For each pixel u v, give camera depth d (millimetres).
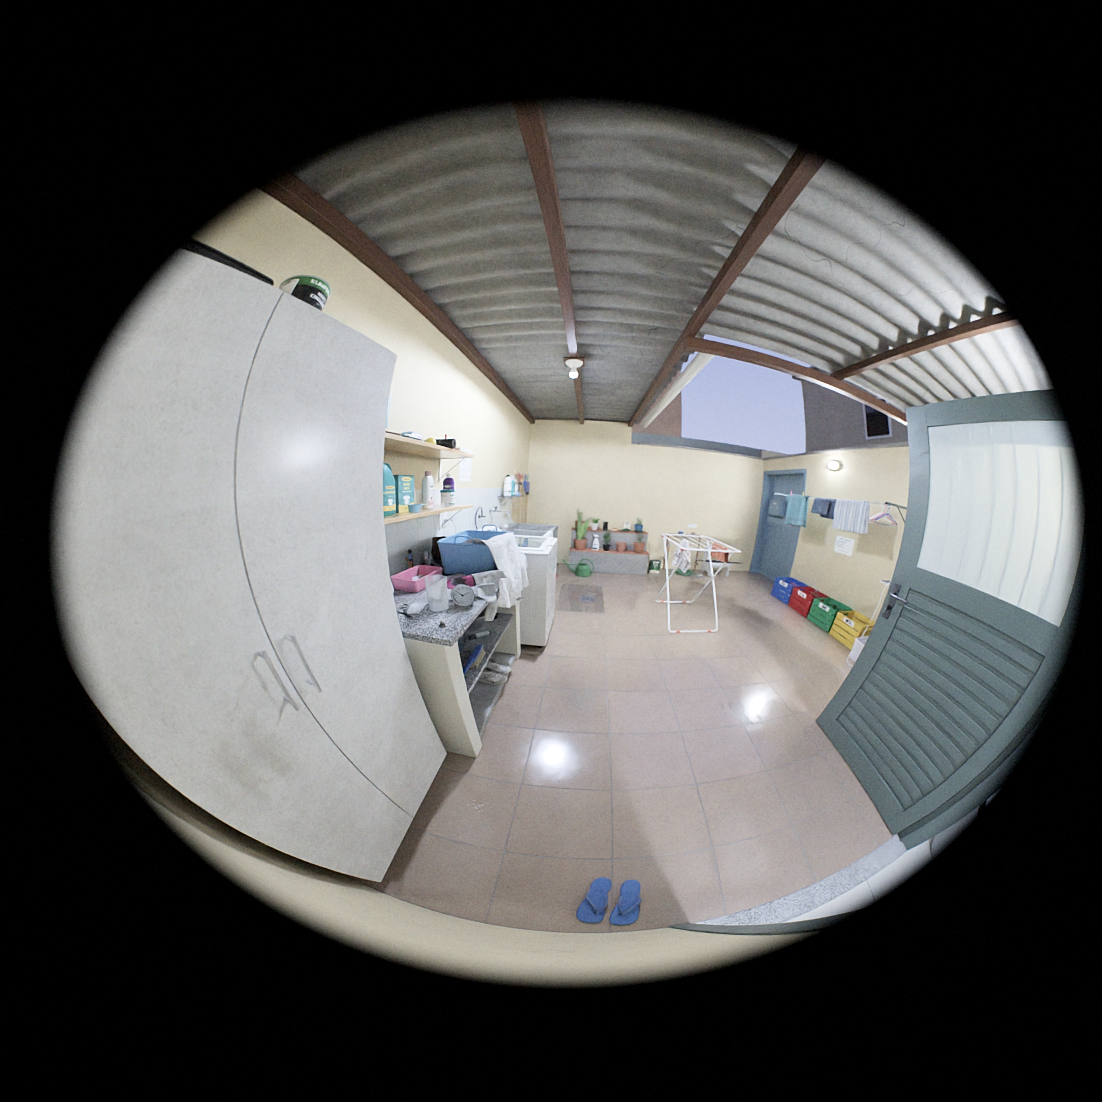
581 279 928
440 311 1125
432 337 1249
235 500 249
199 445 157
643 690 1628
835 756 715
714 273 707
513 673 1786
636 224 462
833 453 2419
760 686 1526
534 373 2356
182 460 133
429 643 834
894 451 1476
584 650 2141
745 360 1315
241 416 217
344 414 458
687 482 4311
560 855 487
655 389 2381
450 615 982
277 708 275
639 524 4389
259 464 283
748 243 384
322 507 454
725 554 2353
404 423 1269
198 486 172
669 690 1611
